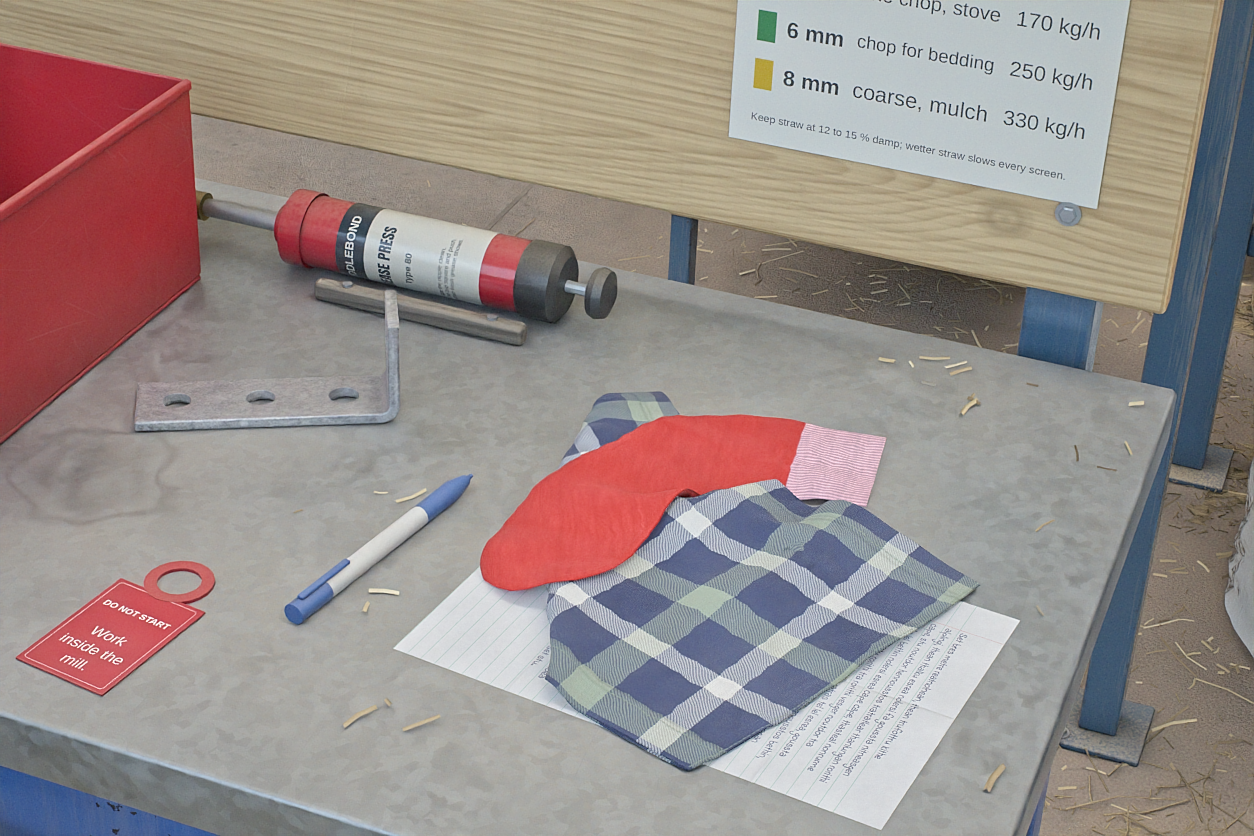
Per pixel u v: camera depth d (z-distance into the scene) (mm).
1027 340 1289
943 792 948
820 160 1263
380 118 1359
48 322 1167
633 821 926
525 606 1050
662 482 1132
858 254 3262
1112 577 1102
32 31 1425
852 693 1003
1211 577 2598
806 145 1260
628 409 1184
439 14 1309
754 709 987
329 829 927
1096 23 1165
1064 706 1009
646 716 979
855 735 978
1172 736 2348
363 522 1104
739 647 1025
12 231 1118
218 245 1348
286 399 1187
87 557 1070
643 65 1276
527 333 1271
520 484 1138
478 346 1256
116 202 1204
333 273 1323
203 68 1390
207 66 1388
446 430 1180
